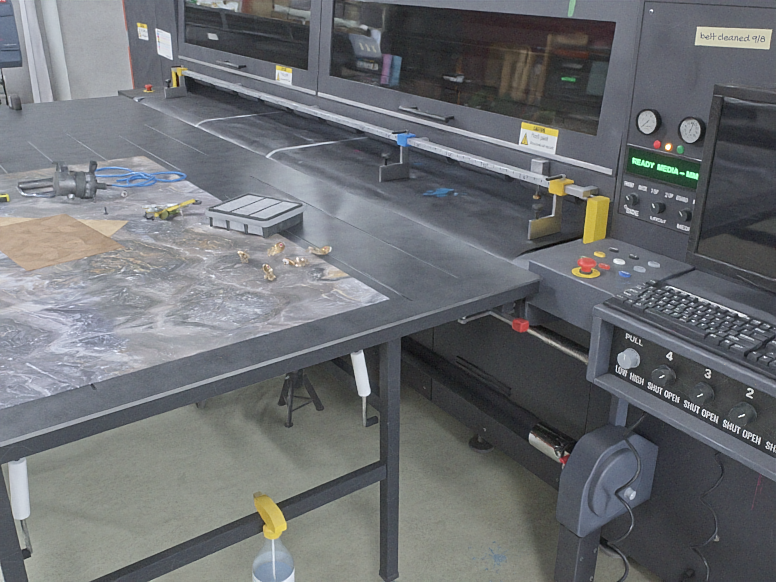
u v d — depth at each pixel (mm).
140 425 2776
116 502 2383
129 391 1227
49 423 1141
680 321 1405
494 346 2393
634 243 1823
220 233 1929
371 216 2068
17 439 1109
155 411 1231
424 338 2706
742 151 1409
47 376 1266
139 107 3551
